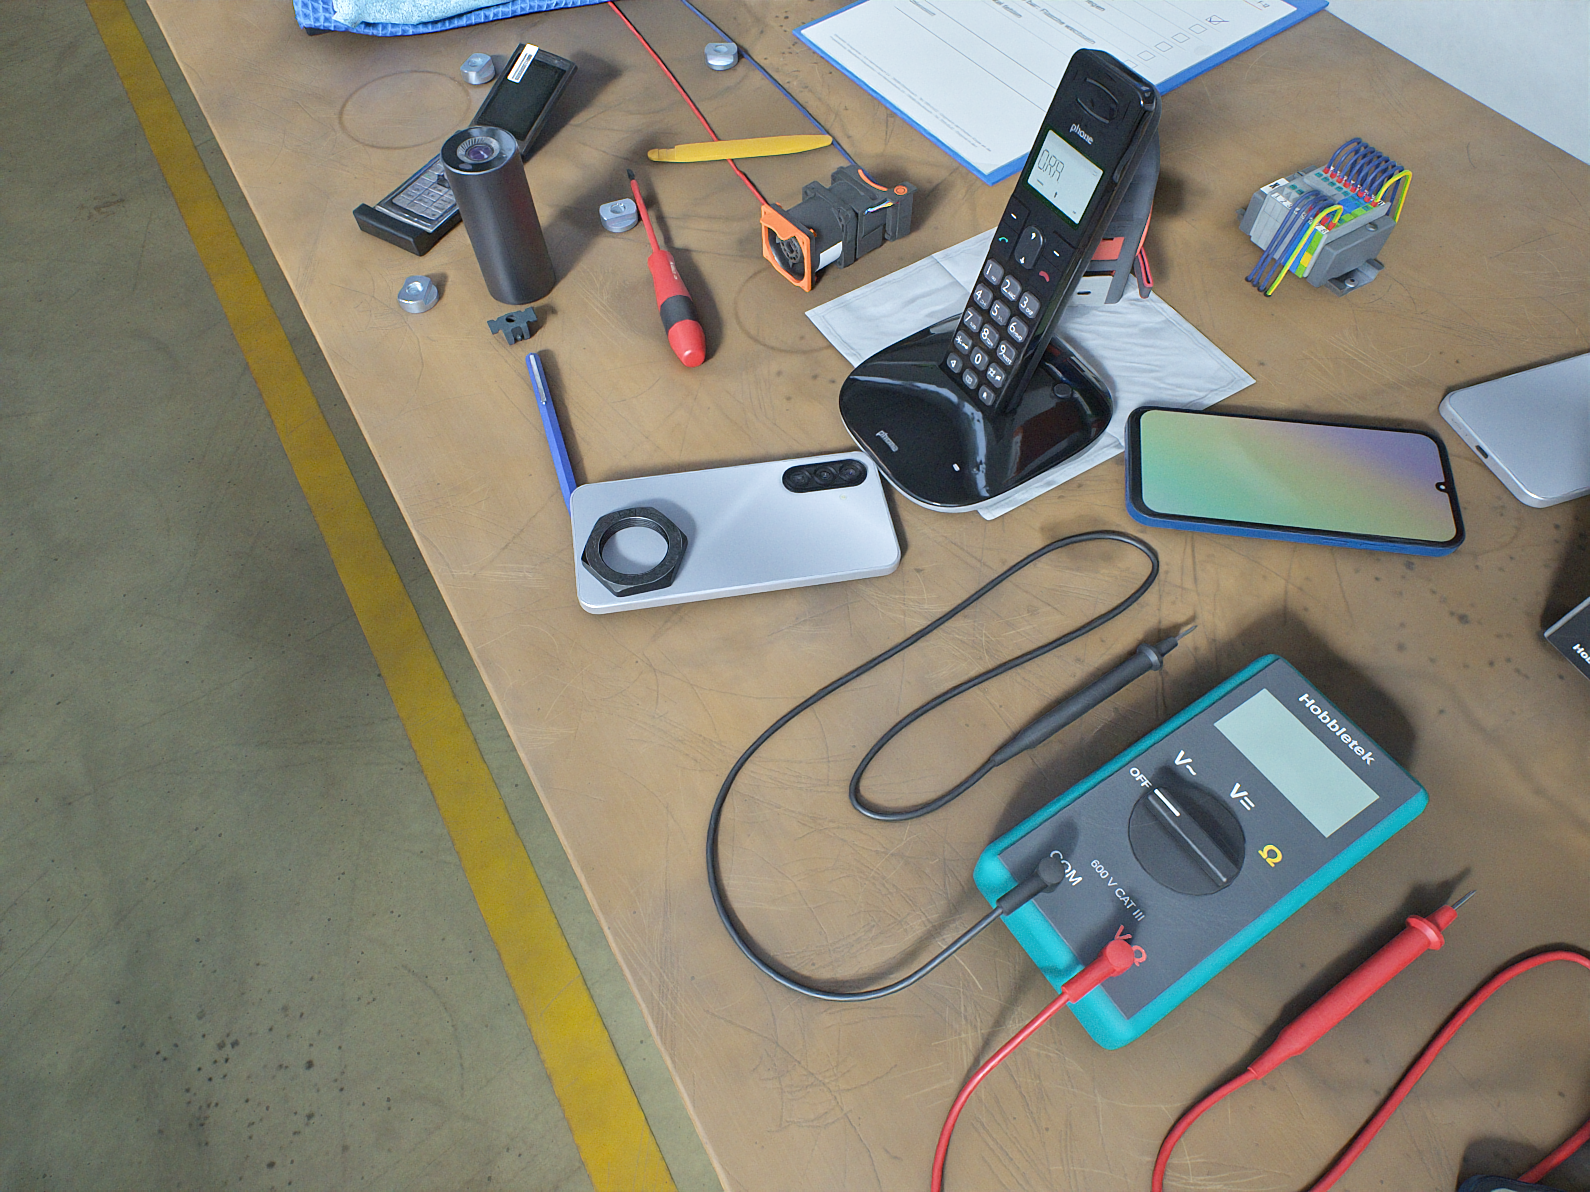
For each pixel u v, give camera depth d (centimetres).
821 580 50.9
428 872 135.6
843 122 71.6
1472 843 43.7
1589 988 40.7
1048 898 39.2
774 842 44.5
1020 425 53.8
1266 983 41.0
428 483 55.6
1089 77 43.4
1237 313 60.6
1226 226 64.7
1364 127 69.3
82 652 155.1
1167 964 37.8
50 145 221.1
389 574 160.9
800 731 47.2
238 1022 126.7
